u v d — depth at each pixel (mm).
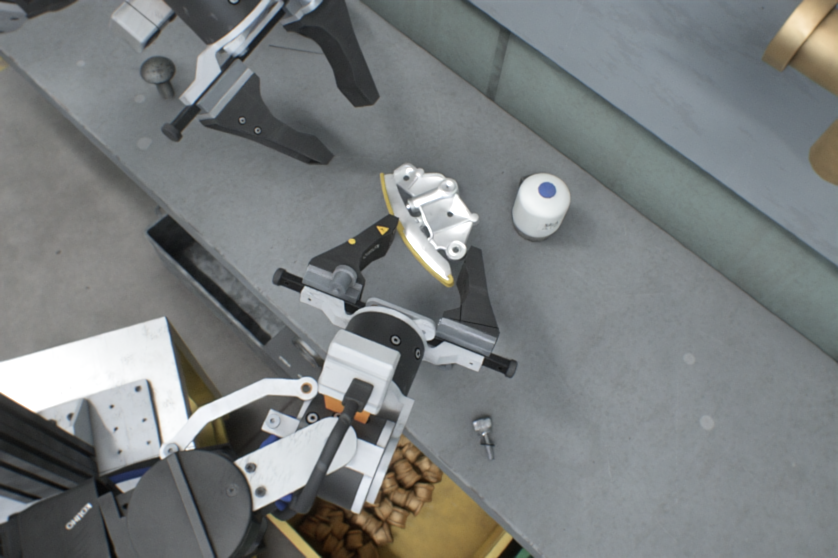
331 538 1294
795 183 513
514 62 671
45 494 804
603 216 684
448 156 701
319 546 1321
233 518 382
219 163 680
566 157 710
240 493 387
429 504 1366
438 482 1384
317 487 360
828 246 531
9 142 1643
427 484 1340
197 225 651
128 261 1539
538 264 658
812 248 571
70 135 1661
